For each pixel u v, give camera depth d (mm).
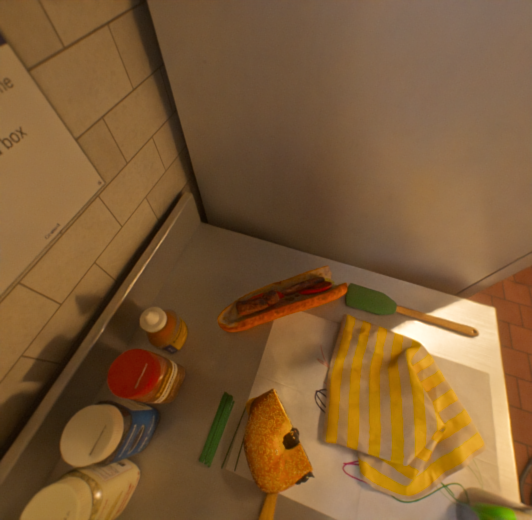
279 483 350
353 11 264
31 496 372
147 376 333
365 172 415
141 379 331
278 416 383
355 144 382
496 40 248
